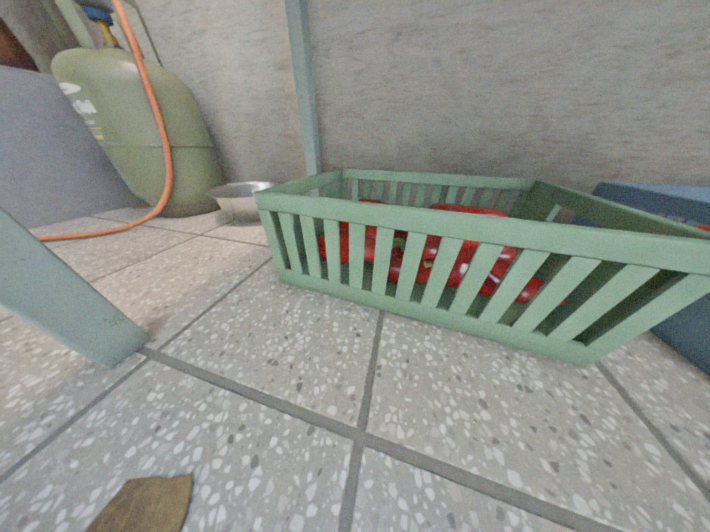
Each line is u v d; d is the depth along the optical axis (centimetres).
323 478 15.4
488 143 54.8
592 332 22.4
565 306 26.6
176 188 60.6
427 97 52.9
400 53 49.6
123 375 22.1
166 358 23.9
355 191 55.1
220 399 20.0
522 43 43.2
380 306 30.3
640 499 14.7
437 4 43.5
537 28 41.5
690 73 39.4
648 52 39.4
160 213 66.8
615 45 40.0
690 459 16.6
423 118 55.7
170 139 55.2
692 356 24.0
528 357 24.4
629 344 26.1
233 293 34.0
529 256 18.4
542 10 40.1
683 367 23.5
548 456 16.6
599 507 14.3
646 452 16.9
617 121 45.8
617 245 15.6
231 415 18.9
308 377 22.0
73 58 42.6
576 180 54.0
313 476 15.5
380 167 66.7
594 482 15.4
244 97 66.3
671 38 37.8
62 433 17.6
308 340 26.1
